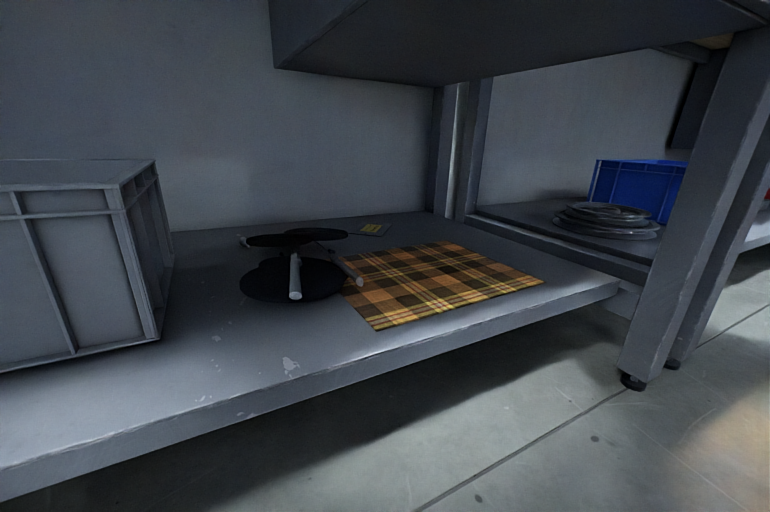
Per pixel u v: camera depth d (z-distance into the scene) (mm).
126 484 399
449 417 511
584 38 446
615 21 381
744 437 494
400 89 917
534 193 1333
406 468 430
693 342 606
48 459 232
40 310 298
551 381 596
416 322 410
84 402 274
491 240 760
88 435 245
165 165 721
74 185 273
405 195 1042
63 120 623
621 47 481
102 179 496
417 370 613
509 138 1170
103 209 292
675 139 1632
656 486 418
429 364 630
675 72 1516
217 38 690
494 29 423
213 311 419
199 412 275
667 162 1223
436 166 966
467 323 412
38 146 618
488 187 1201
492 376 604
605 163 1069
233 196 807
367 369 350
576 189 1457
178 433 272
